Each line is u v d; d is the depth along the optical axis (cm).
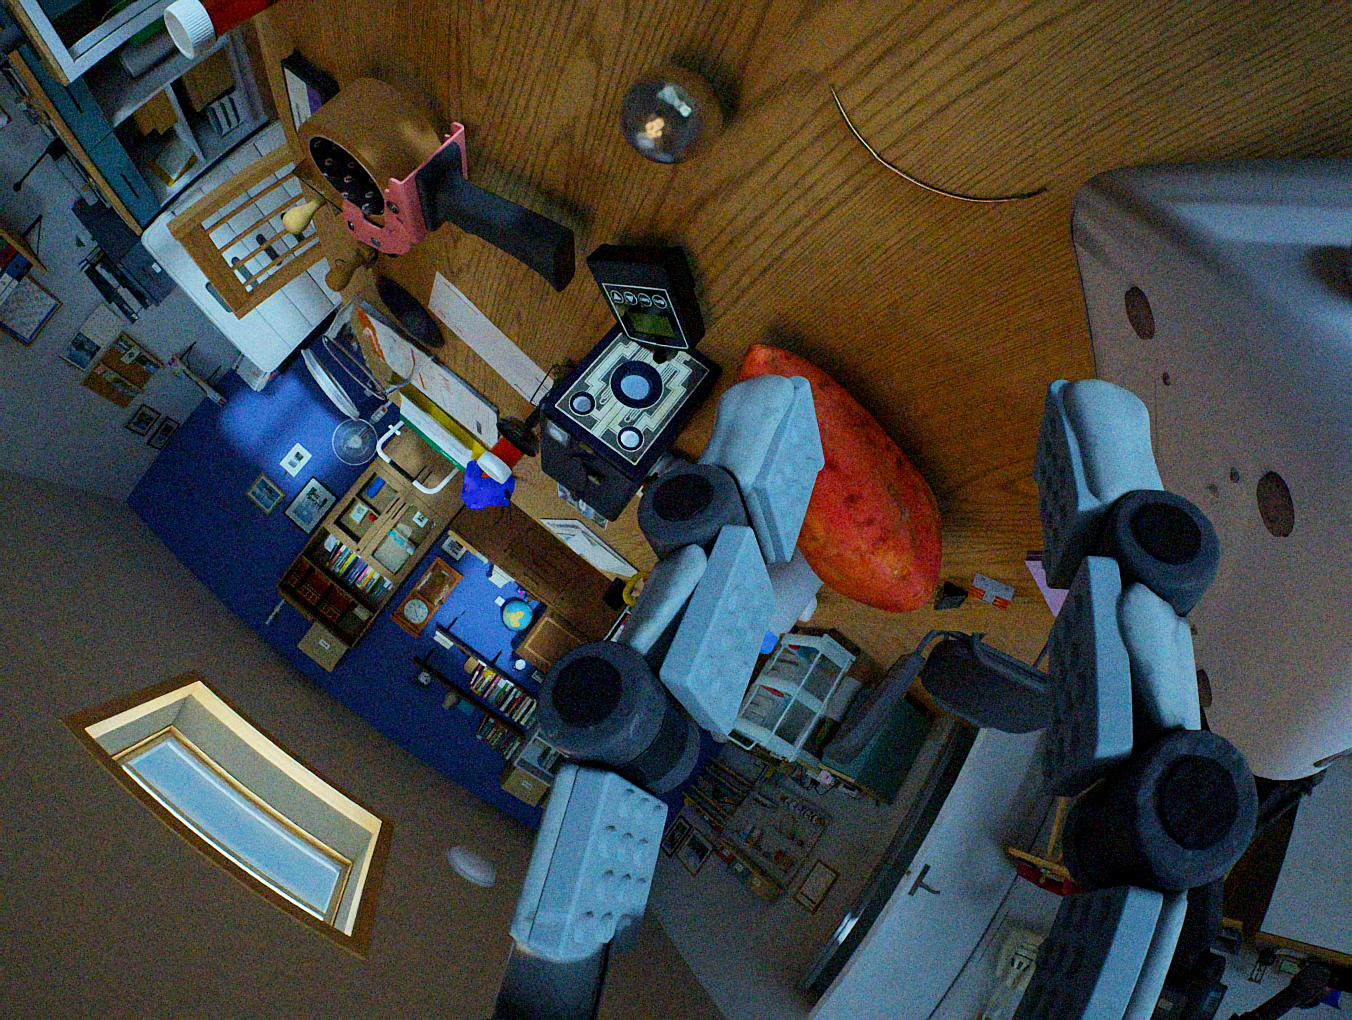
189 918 101.0
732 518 6.2
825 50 14.6
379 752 355.4
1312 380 5.3
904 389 26.8
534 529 427.7
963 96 13.3
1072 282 16.0
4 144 84.4
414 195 27.8
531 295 42.0
